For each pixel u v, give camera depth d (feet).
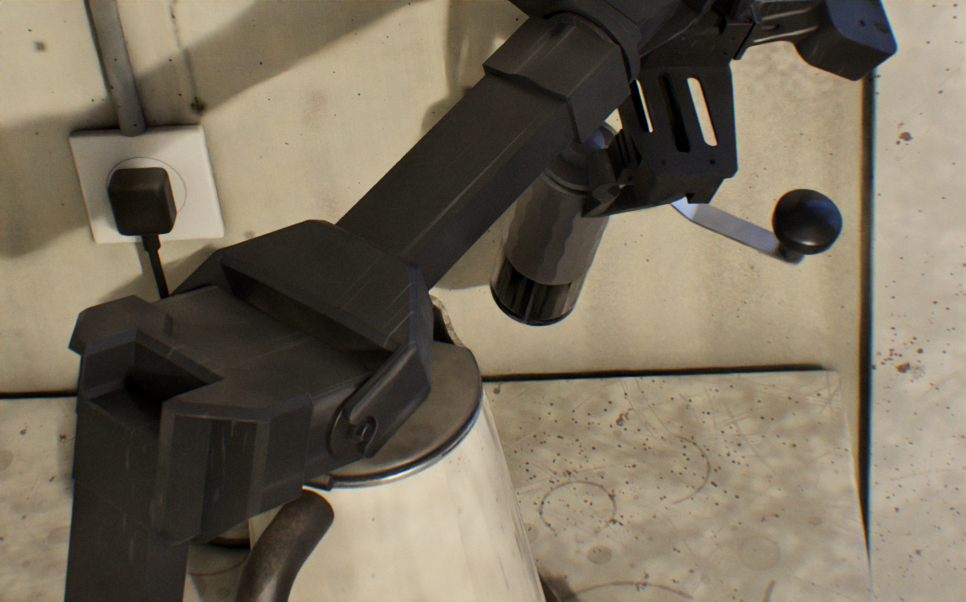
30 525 4.003
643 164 2.973
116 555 2.246
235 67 3.876
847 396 4.221
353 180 4.008
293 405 2.172
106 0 3.751
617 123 3.872
